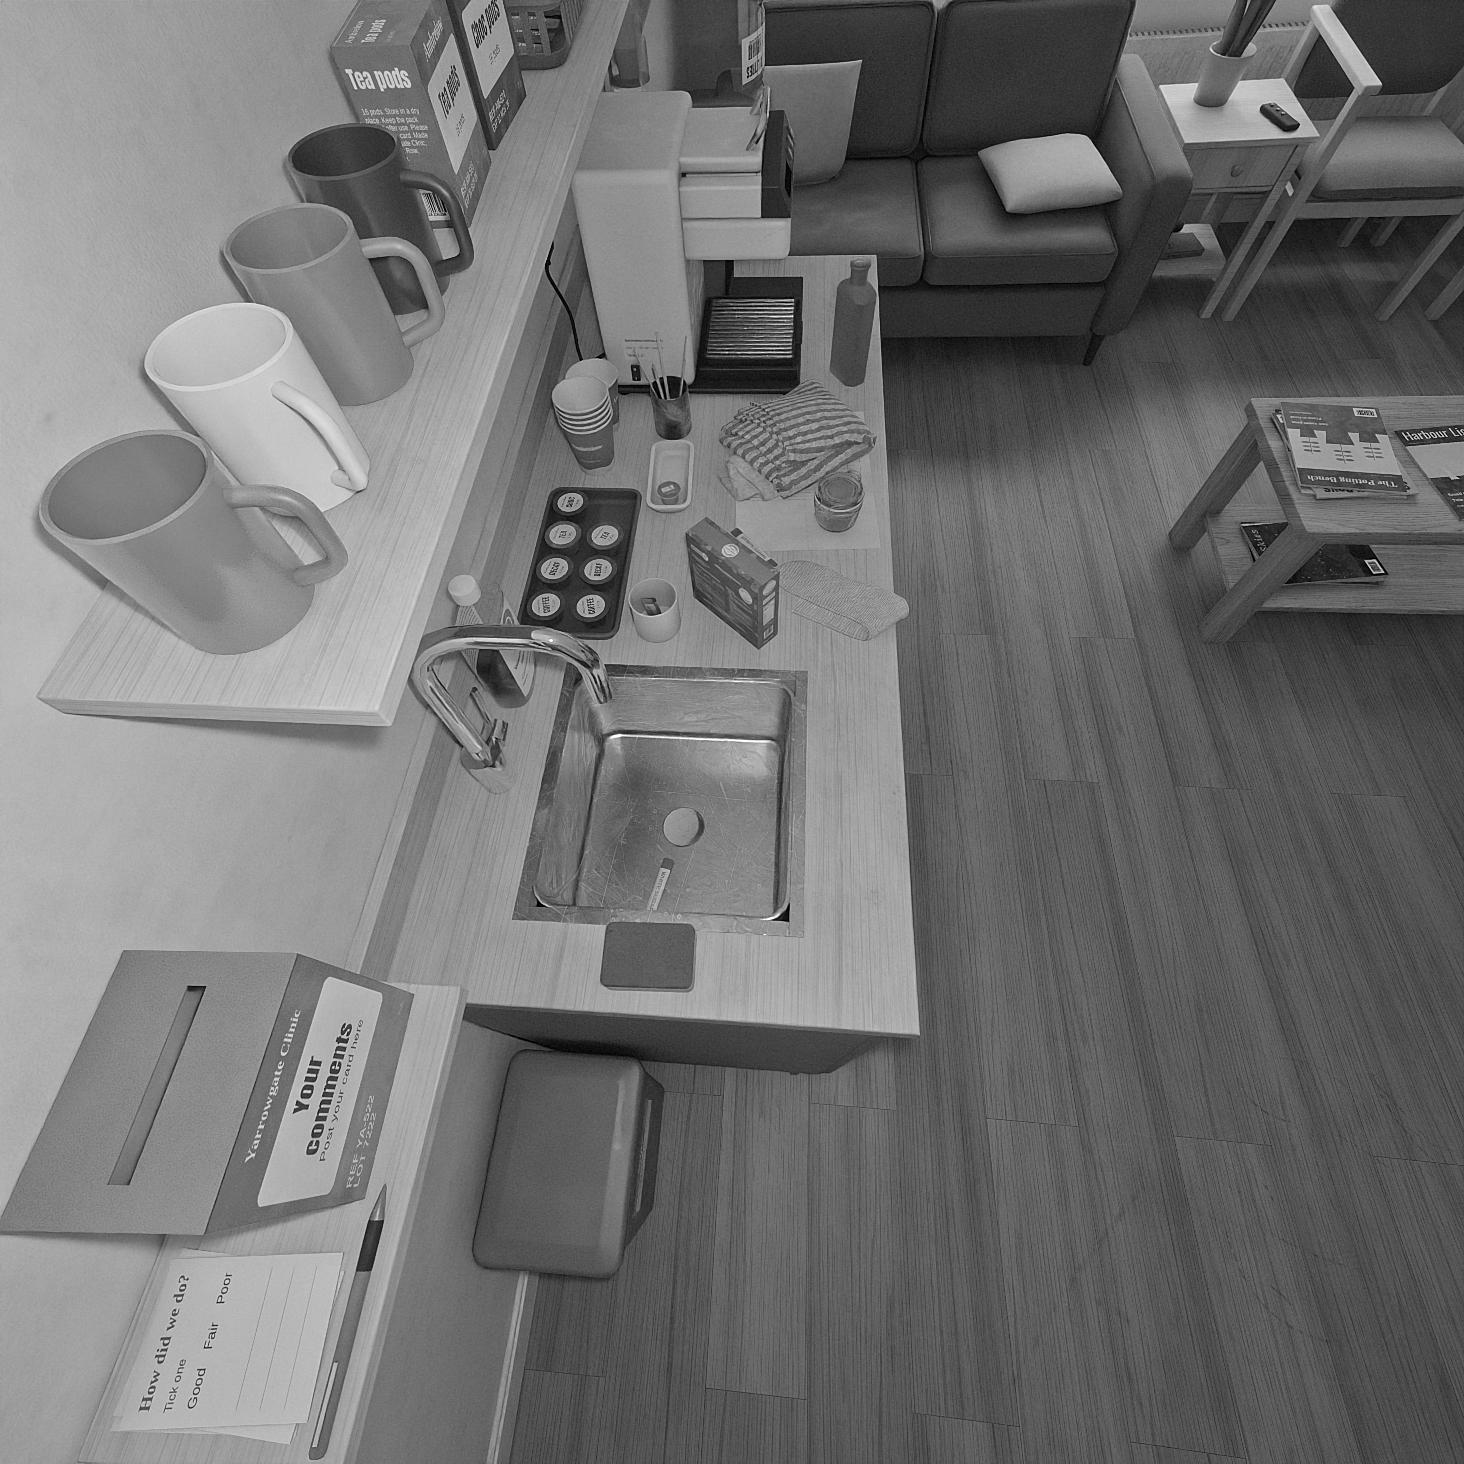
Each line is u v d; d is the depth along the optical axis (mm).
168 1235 521
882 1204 1401
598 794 1018
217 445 424
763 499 1082
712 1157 1451
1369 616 2012
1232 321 2664
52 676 419
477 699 801
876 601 973
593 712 996
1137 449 2371
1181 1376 1269
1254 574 1788
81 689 414
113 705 415
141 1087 412
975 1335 1304
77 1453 471
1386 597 1871
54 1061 438
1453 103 2571
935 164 2479
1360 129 2386
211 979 439
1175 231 2667
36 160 411
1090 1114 1460
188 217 509
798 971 751
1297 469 1664
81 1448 473
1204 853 1708
